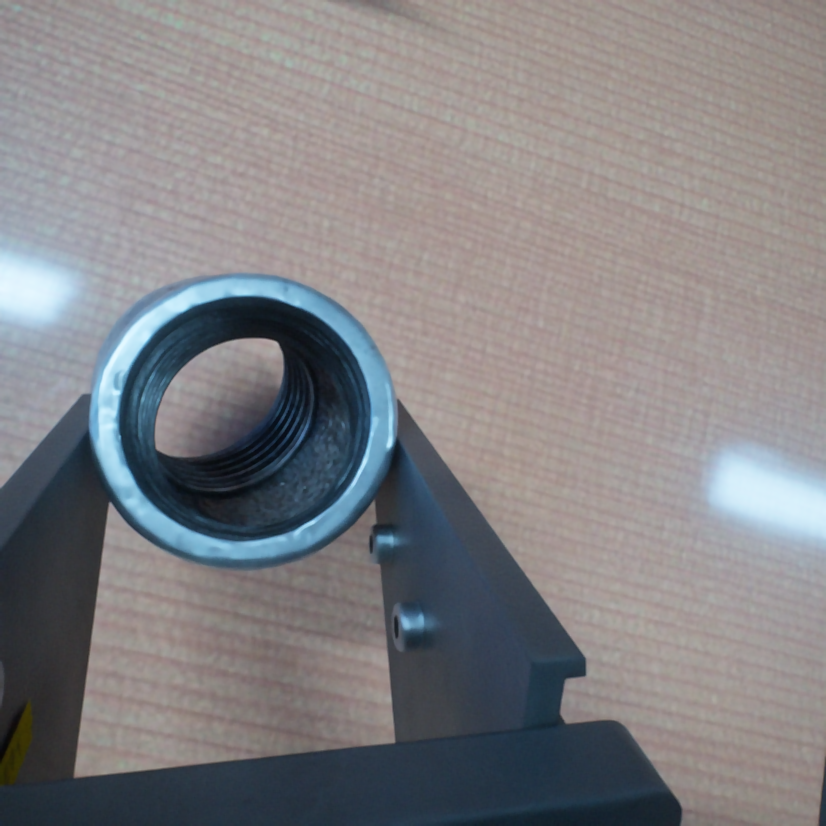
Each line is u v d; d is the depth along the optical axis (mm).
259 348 151
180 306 94
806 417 177
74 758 88
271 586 143
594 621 156
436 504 79
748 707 160
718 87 189
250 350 150
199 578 140
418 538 87
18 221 145
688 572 163
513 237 168
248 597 142
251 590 142
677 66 187
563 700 151
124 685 134
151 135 154
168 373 105
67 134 150
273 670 140
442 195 166
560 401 163
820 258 186
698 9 192
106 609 136
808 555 170
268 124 160
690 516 165
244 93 160
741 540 167
